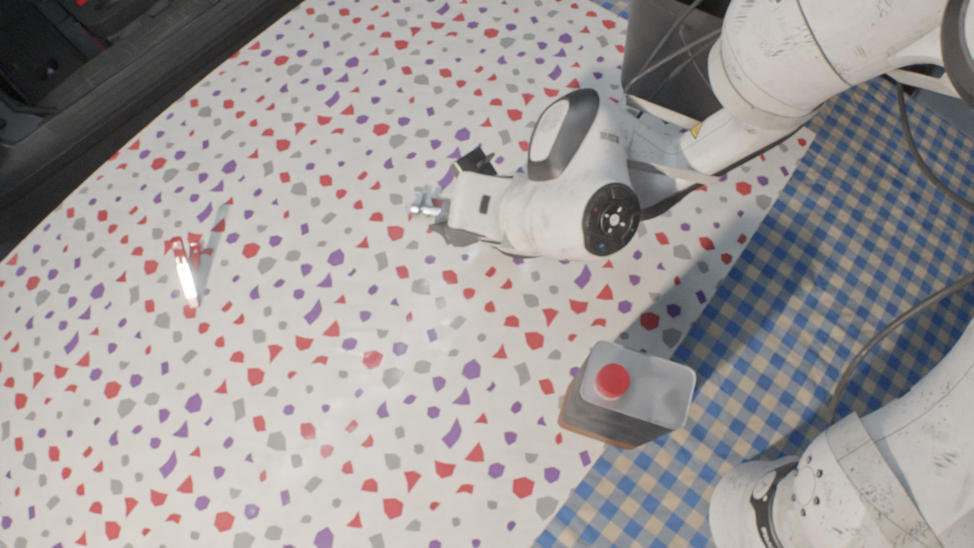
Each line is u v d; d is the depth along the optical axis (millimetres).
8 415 717
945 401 314
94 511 667
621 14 1008
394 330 767
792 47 359
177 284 798
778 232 821
